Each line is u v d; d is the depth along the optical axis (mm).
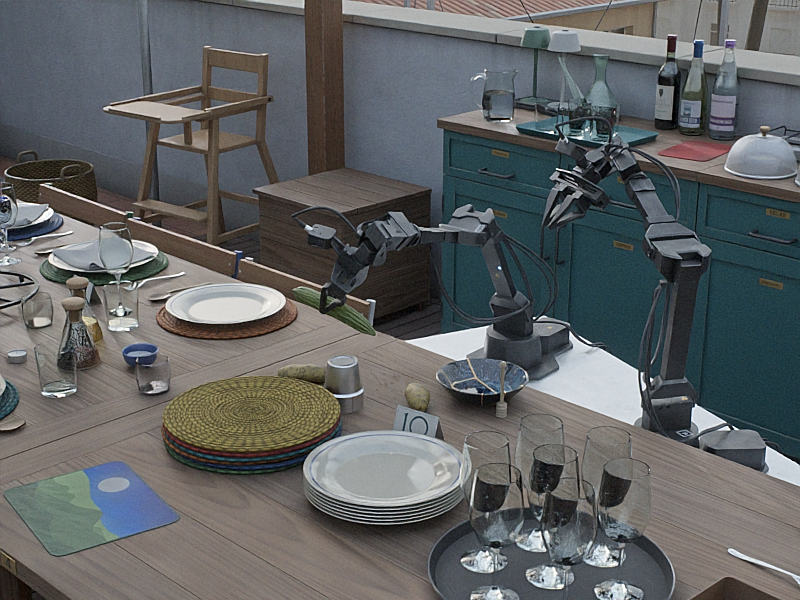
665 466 2255
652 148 3951
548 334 3049
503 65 4749
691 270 2353
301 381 2478
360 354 2738
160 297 3063
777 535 2034
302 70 5547
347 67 5343
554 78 4597
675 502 2134
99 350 2760
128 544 2008
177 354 2738
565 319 4187
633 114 4395
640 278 3944
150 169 5482
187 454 2246
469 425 2411
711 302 3783
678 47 4392
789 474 2501
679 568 1943
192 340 2814
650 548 1973
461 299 4514
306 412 2345
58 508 2112
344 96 5398
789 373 3654
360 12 5259
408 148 5203
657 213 2466
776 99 4005
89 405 2495
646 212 2465
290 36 5549
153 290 3121
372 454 2216
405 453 2218
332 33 5131
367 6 5440
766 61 4127
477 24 4922
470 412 2465
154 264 3291
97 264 3245
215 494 2160
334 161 5305
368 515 2024
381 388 2571
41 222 3634
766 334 3677
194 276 3219
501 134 4172
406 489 2098
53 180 5894
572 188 2590
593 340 4135
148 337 2831
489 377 2587
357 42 5265
